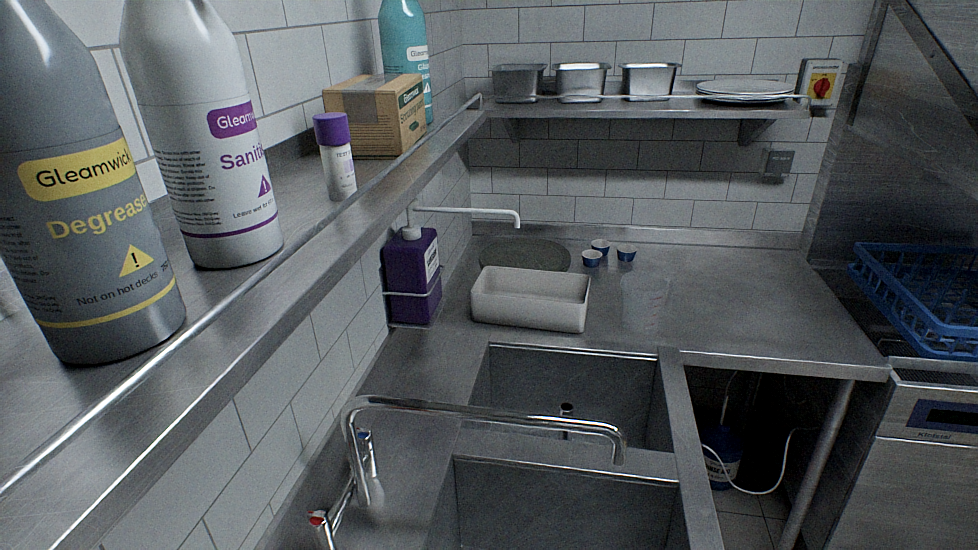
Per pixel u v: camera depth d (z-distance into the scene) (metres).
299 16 0.779
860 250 1.610
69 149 0.292
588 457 1.023
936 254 1.688
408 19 0.884
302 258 0.481
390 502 0.946
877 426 1.298
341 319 0.978
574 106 1.520
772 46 1.579
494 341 1.381
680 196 1.847
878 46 1.407
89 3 0.457
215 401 0.327
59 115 0.285
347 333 1.007
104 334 0.336
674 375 1.233
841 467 1.459
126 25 0.380
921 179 1.593
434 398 1.190
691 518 0.897
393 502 0.946
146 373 0.278
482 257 1.814
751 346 1.355
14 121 0.273
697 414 2.279
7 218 0.292
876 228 1.686
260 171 0.458
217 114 0.411
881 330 1.512
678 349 1.322
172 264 0.479
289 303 0.409
